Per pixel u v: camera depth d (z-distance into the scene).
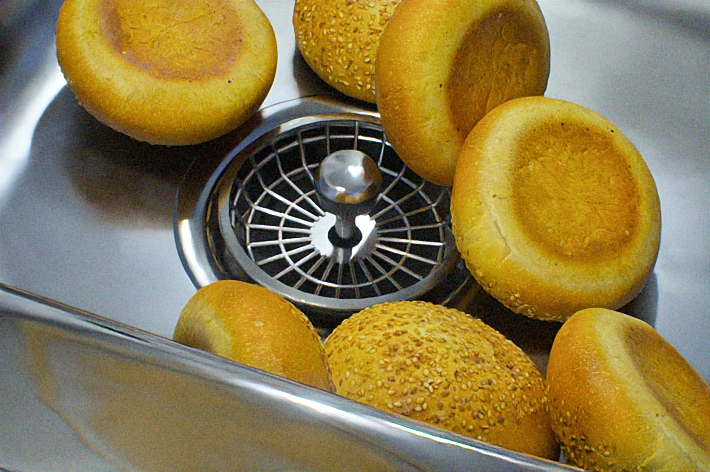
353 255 0.625
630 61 0.673
